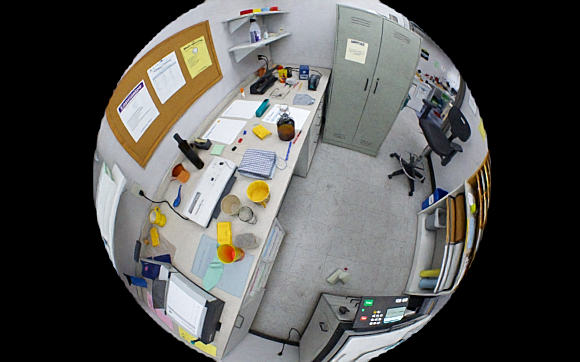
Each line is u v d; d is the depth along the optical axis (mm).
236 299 514
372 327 358
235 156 881
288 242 1476
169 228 671
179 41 410
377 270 1258
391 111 1268
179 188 740
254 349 598
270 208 724
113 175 311
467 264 302
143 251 568
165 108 618
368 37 718
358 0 434
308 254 1410
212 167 770
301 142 907
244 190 774
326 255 1394
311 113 1037
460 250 557
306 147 1348
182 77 627
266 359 457
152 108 523
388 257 1310
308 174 1835
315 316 927
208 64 769
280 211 1636
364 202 1635
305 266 1352
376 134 1611
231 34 779
